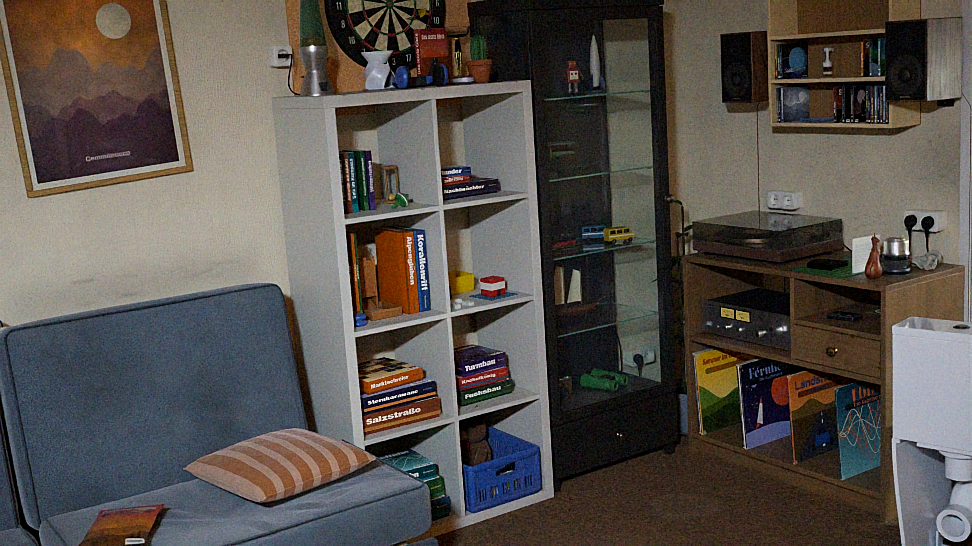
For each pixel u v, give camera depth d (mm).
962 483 3255
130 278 3483
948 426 3125
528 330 3937
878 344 3553
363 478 3180
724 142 4554
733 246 4047
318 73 3485
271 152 3697
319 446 3091
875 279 3597
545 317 3937
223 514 3006
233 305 3404
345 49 3760
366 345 3982
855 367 3641
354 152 3609
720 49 4493
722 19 4460
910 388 3179
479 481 3828
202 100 3546
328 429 3686
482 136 3986
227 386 3386
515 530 3765
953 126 3700
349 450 3100
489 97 3913
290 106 3542
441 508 3804
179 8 3472
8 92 3206
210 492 3125
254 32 3616
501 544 3663
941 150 3750
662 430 4307
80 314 3179
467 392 3855
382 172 3893
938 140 3753
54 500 3084
